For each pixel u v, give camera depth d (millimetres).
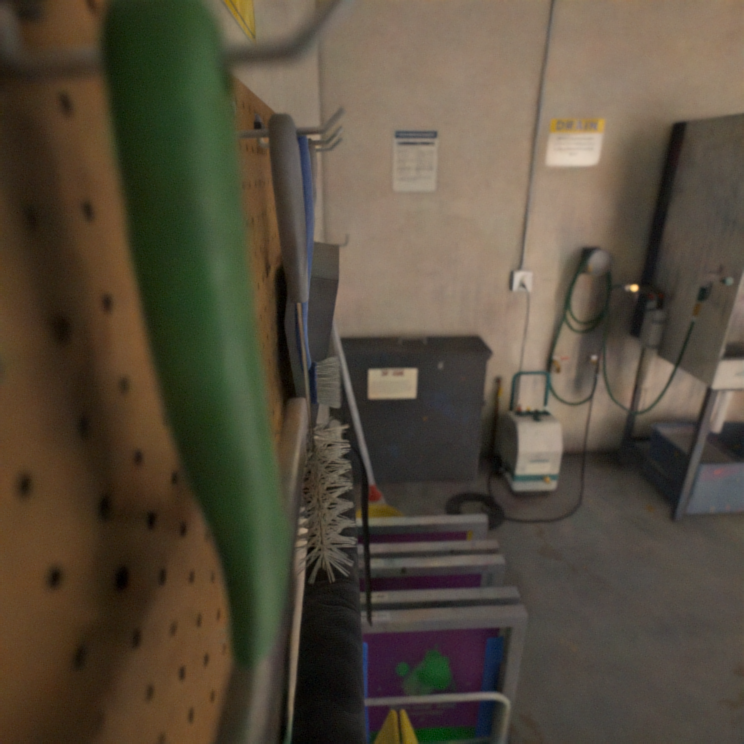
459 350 2630
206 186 95
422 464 2877
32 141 107
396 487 2870
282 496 183
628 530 2528
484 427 3116
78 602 122
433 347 2674
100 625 132
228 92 98
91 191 132
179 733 192
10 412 98
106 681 135
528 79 2393
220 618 257
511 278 2755
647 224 2687
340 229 2613
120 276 148
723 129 2175
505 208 2616
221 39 94
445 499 2766
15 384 100
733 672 1813
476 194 2582
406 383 2675
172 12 85
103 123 139
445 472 2907
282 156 279
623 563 2316
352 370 2630
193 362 105
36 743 104
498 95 2412
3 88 100
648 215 2669
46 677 108
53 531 112
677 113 2484
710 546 2421
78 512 123
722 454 2675
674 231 2507
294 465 202
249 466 120
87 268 129
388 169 2513
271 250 472
